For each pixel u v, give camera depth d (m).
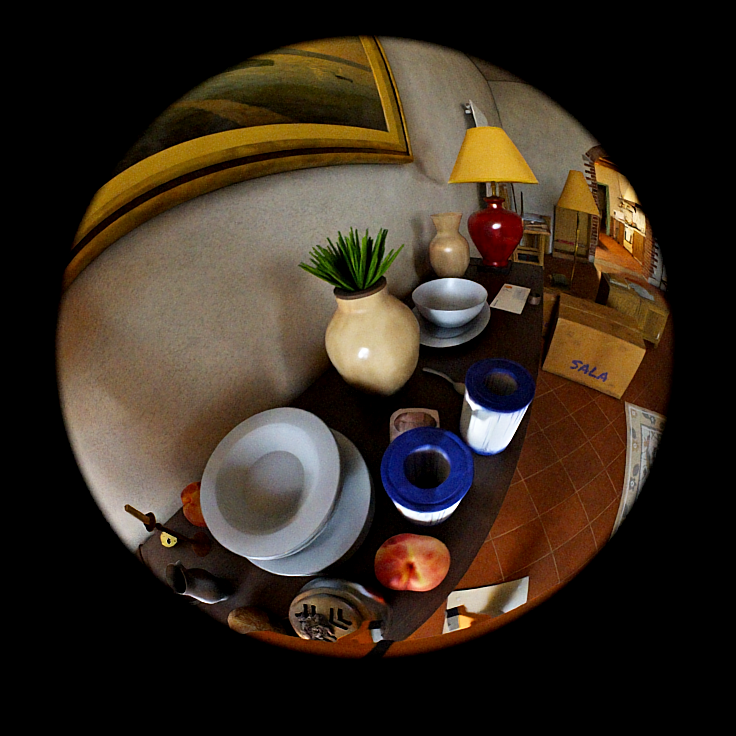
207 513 0.201
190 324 0.330
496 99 1.990
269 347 0.476
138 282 0.236
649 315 1.000
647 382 0.885
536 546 0.618
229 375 0.413
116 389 0.227
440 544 0.197
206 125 0.194
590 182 1.938
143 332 0.262
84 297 0.151
